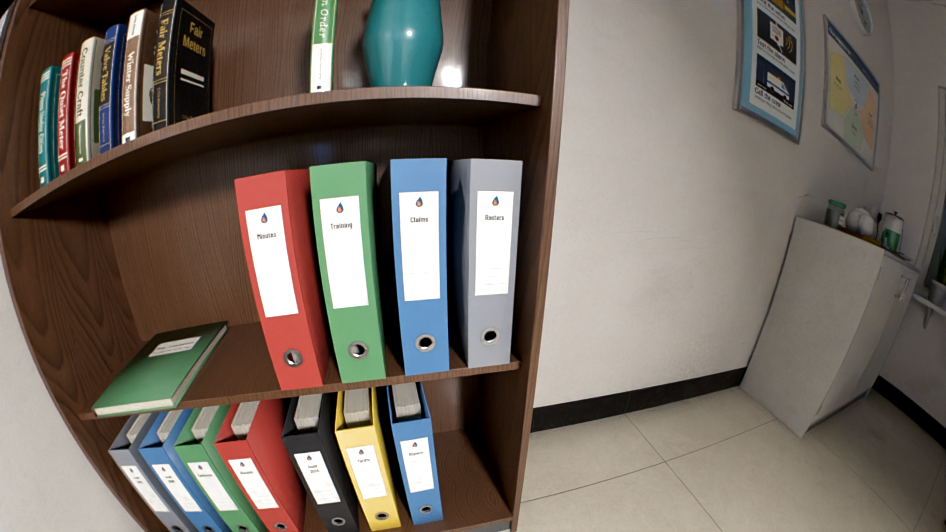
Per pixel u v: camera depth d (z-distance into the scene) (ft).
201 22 0.807
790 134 2.700
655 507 2.924
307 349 1.520
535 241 1.562
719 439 3.725
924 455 3.076
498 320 1.764
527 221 1.619
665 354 3.860
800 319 3.599
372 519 2.274
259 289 1.303
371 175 1.534
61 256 0.951
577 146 2.371
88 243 1.203
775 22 1.903
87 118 0.604
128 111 0.726
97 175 0.830
